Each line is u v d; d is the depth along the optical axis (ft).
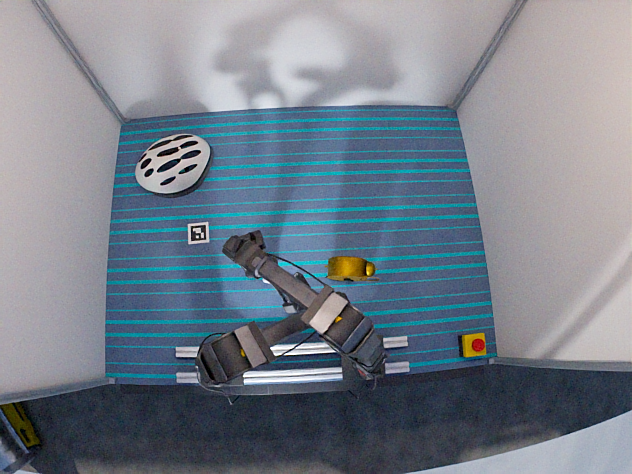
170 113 4.418
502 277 3.643
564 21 2.275
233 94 4.157
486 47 3.408
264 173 4.254
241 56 3.550
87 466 5.540
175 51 3.391
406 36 3.324
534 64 2.779
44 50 2.714
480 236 4.062
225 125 4.415
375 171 4.258
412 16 3.067
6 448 4.707
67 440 5.649
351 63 3.722
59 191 3.077
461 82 4.007
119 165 4.296
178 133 4.394
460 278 3.944
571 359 2.510
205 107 4.363
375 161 4.290
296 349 3.693
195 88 3.992
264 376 3.626
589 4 1.956
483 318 3.831
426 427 5.745
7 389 2.161
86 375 3.300
